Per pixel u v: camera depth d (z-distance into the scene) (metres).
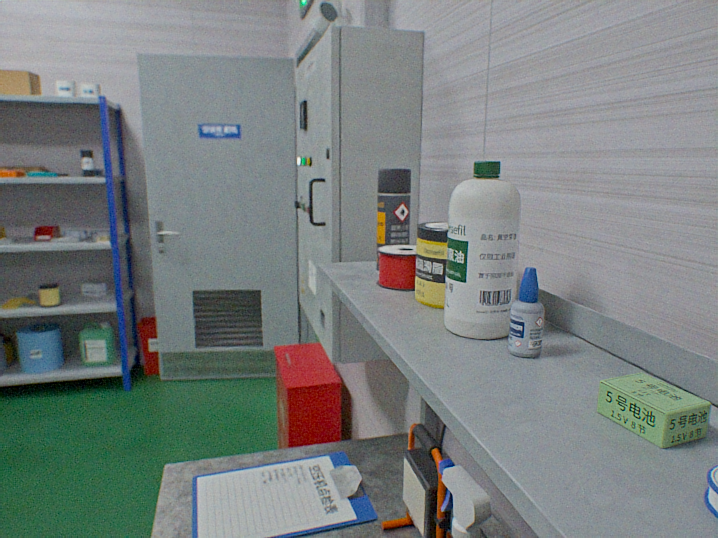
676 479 0.357
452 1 1.051
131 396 3.218
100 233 3.323
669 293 0.563
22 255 3.398
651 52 0.573
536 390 0.495
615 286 0.641
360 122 1.202
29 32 3.174
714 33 0.499
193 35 3.407
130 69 3.352
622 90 0.616
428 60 1.184
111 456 2.568
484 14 0.927
